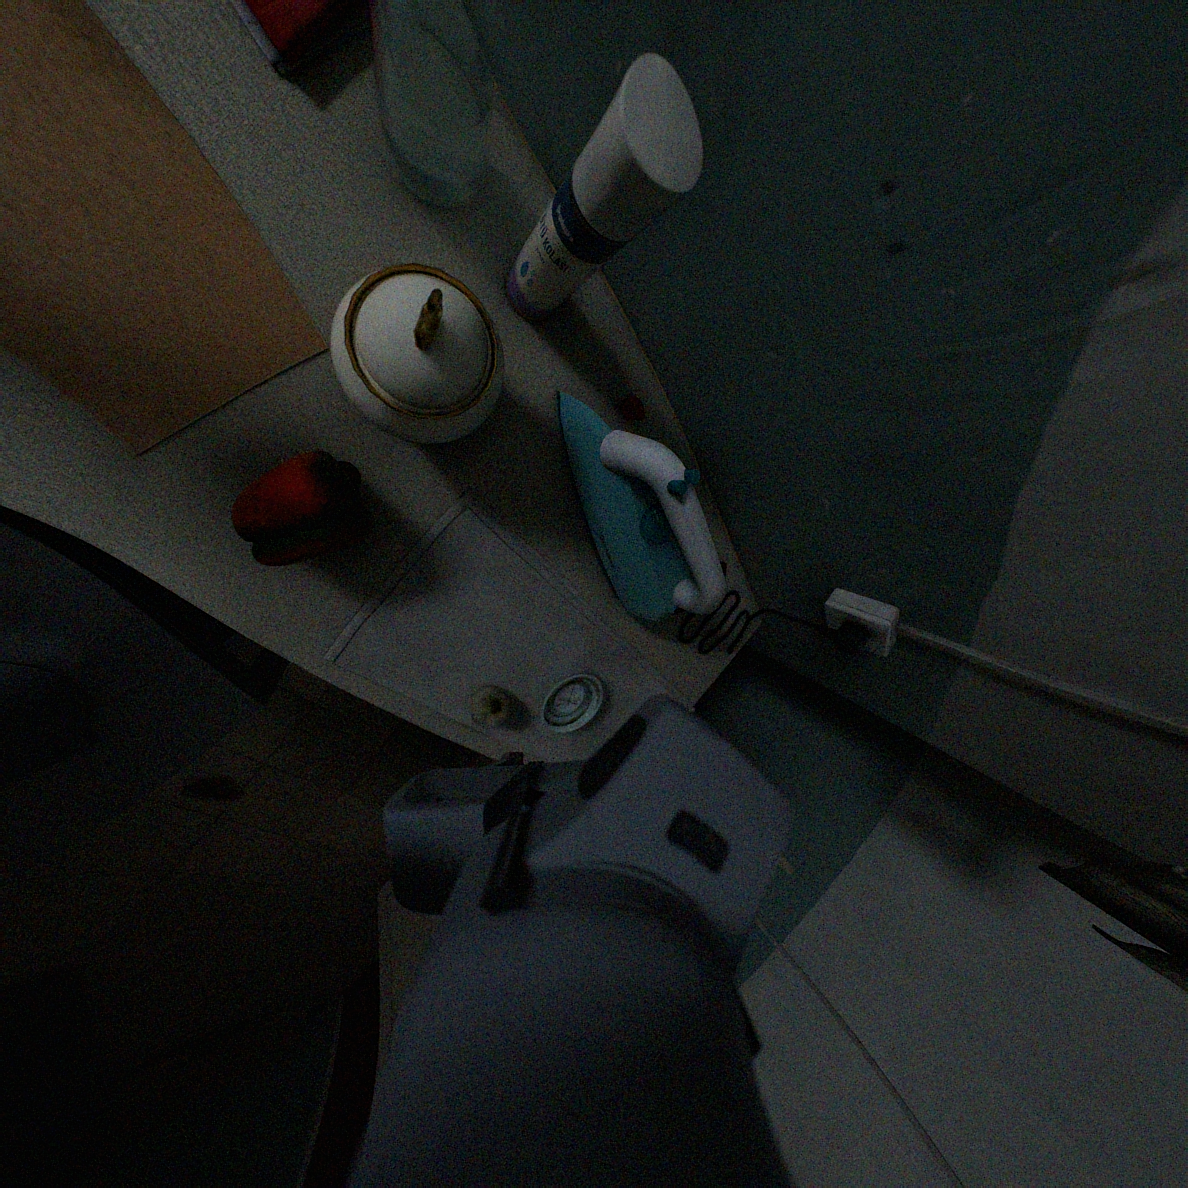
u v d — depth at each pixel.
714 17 0.129
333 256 0.199
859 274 0.167
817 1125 0.649
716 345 0.286
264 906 1.185
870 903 0.836
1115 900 0.240
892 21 0.108
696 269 0.240
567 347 0.306
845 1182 0.611
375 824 1.343
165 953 1.038
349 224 0.196
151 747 0.354
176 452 0.192
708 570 0.298
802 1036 0.730
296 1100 1.350
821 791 1.124
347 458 0.251
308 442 0.234
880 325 0.181
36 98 0.136
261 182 0.167
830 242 0.165
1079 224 0.109
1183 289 0.108
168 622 0.345
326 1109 1.273
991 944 0.661
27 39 0.134
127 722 0.334
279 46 0.153
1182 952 0.247
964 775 0.883
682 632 0.524
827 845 1.006
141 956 1.001
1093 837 0.672
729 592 0.557
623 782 0.088
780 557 0.470
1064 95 0.100
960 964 0.667
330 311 0.211
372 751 1.234
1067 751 0.286
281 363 0.207
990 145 0.110
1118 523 0.154
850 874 0.915
